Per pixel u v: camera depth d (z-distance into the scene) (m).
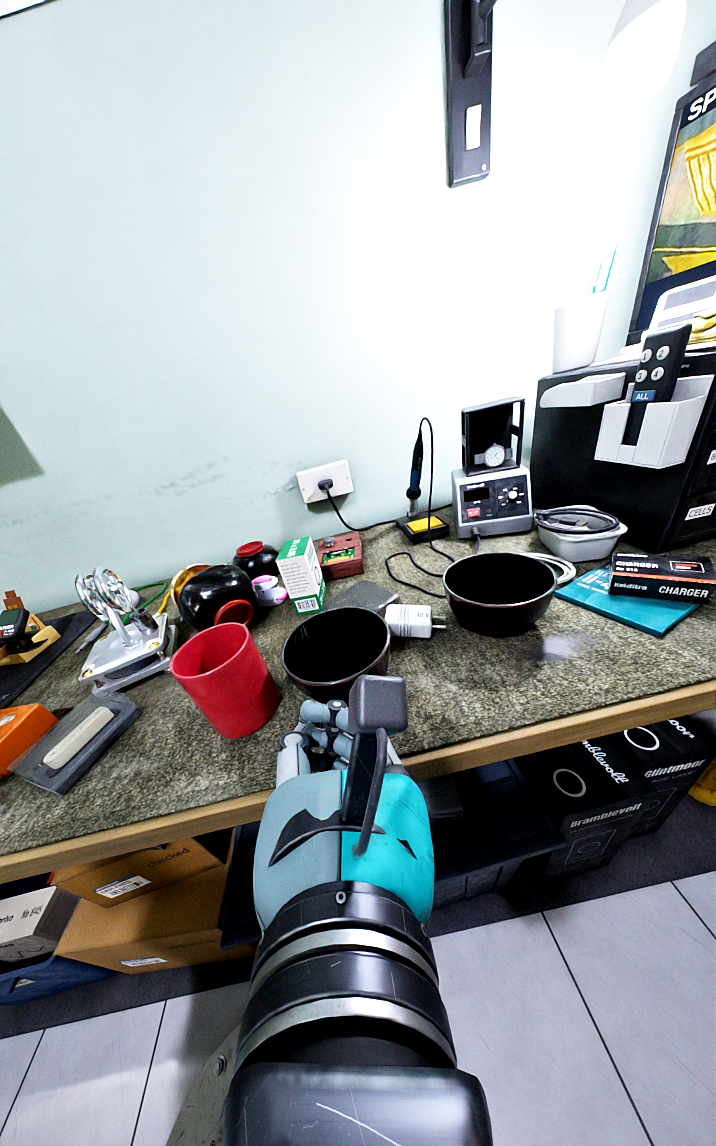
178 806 0.278
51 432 0.605
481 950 0.668
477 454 0.589
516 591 0.386
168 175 0.460
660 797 0.642
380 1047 0.069
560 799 0.546
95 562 0.749
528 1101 0.521
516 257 0.553
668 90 0.474
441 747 0.272
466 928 0.700
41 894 0.760
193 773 0.302
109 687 0.418
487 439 0.603
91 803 0.300
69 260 0.492
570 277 0.576
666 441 0.342
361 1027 0.071
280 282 0.533
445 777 0.549
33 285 0.501
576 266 0.569
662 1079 0.511
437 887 0.595
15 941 0.701
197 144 0.448
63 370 0.560
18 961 0.765
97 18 0.390
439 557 0.555
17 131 0.425
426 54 0.432
